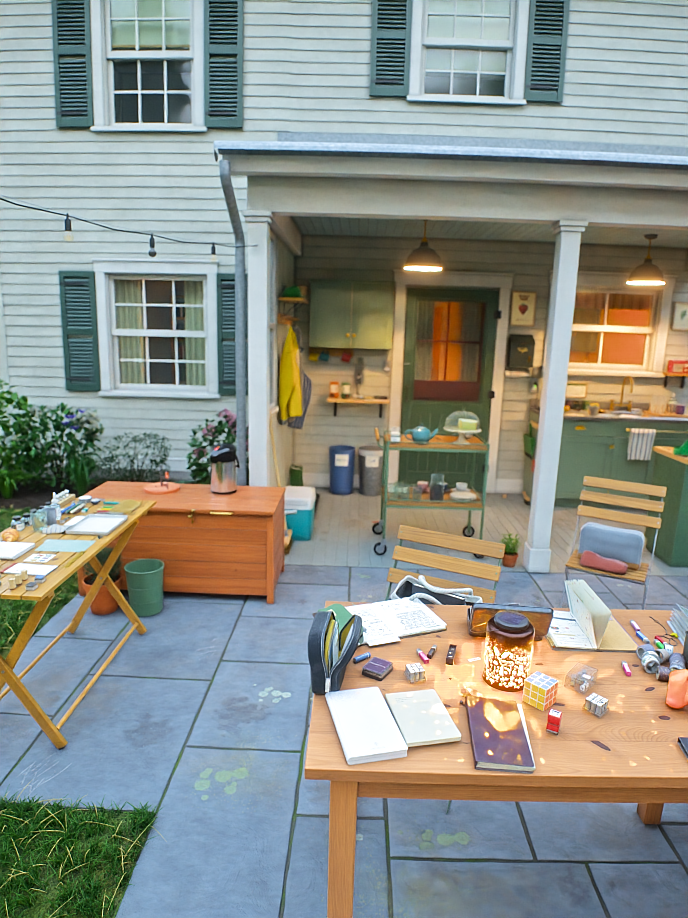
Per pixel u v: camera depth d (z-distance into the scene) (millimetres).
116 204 5555
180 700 2528
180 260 5619
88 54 5237
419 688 1416
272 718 2429
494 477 6026
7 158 5479
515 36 5184
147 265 5652
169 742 2262
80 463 5268
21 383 5943
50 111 5384
